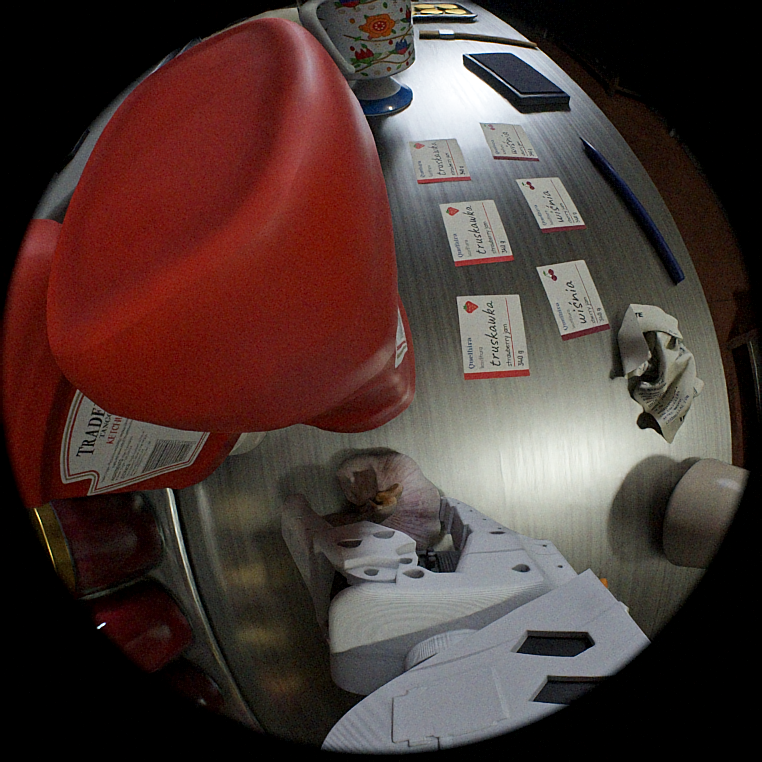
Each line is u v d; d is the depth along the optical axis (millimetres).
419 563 84
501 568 67
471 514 129
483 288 189
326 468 183
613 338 173
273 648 165
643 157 1107
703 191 1028
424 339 188
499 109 214
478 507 169
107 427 78
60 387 54
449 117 216
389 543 79
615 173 181
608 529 154
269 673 161
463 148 209
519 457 171
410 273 196
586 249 185
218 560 180
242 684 160
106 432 78
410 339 139
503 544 78
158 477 116
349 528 91
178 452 121
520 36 242
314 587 90
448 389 182
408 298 193
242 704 138
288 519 118
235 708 151
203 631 153
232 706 152
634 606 138
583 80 1251
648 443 159
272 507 183
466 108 217
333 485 181
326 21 122
